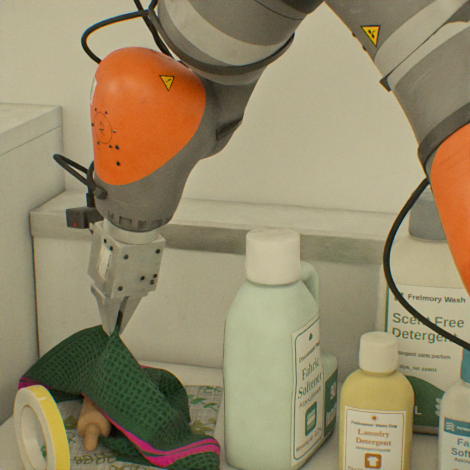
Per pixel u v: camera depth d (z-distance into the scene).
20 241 1.727
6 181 1.669
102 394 1.477
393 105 1.696
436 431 1.518
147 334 1.752
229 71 1.214
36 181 1.764
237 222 1.692
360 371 1.381
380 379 1.363
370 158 1.726
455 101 0.980
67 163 1.471
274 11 1.169
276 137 1.755
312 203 1.767
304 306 1.398
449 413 1.347
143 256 1.430
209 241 1.679
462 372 1.337
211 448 1.447
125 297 1.479
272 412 1.393
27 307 1.766
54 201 1.800
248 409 1.404
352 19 1.040
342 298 1.655
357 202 1.748
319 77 1.714
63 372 1.577
